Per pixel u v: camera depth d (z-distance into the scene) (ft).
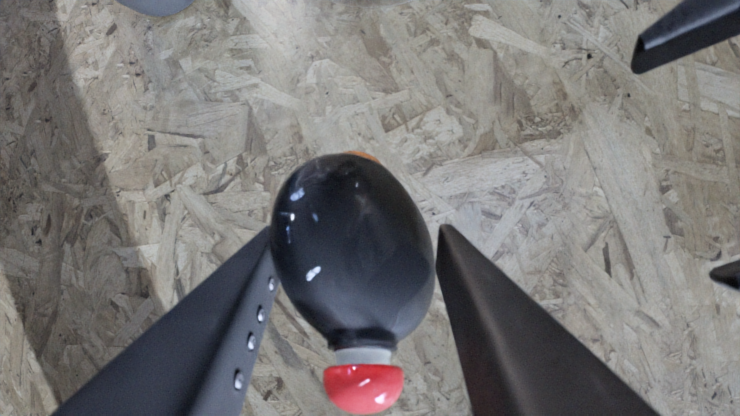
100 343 0.813
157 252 0.810
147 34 0.863
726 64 0.682
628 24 0.719
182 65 0.841
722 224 0.661
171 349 0.219
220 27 0.837
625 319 0.676
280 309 0.764
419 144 0.756
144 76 0.853
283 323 0.761
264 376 0.757
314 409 0.739
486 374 0.222
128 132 0.845
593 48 0.726
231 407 0.235
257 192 0.791
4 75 0.929
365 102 0.777
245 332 0.273
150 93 0.846
